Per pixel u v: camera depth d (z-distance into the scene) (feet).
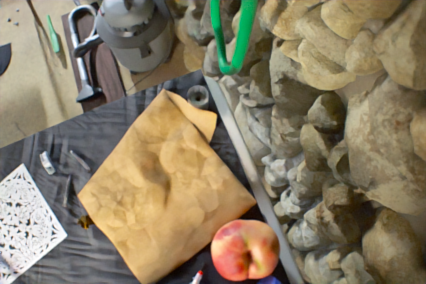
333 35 1.590
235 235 1.224
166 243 1.438
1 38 5.220
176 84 1.657
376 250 1.683
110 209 1.422
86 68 4.867
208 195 1.493
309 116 1.975
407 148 1.238
